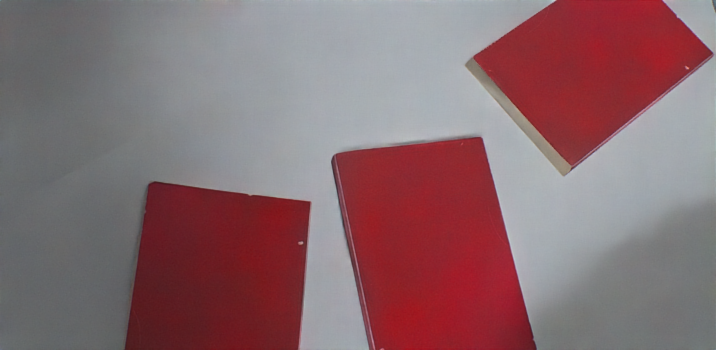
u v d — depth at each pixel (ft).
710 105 2.965
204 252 2.482
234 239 2.507
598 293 2.666
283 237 2.527
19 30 2.419
